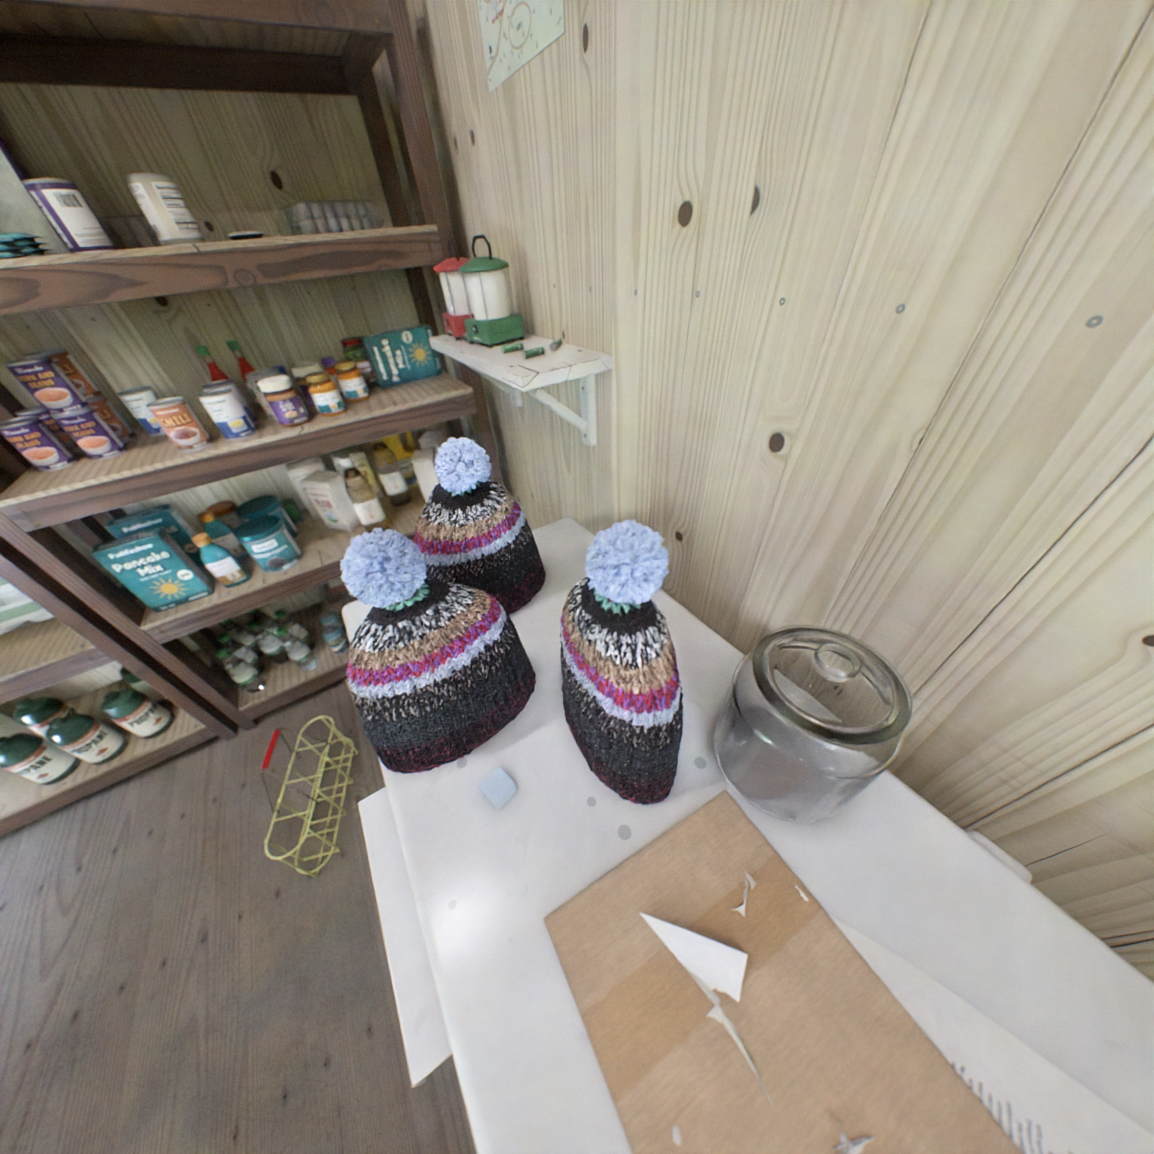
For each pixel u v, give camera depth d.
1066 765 0.414
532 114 0.684
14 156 0.887
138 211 1.009
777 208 0.434
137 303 1.087
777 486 0.570
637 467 0.830
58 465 0.970
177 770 1.386
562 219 0.725
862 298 0.403
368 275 1.305
